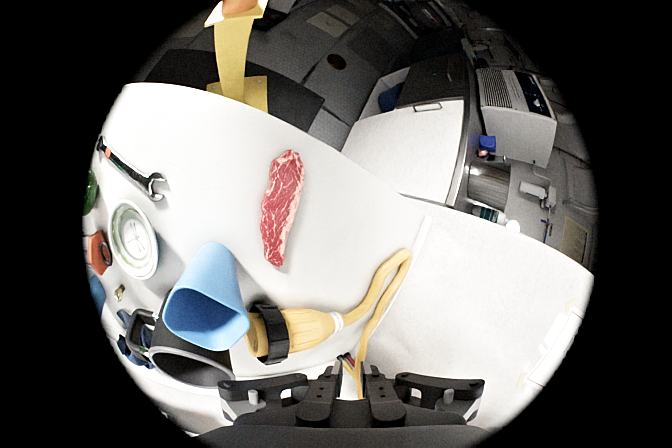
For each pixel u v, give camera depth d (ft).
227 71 0.827
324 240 0.731
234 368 0.633
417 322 1.127
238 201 0.472
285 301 0.714
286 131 0.481
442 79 1.452
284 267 0.656
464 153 1.225
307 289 0.768
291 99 2.510
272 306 0.567
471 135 1.257
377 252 0.990
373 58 2.913
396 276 1.216
